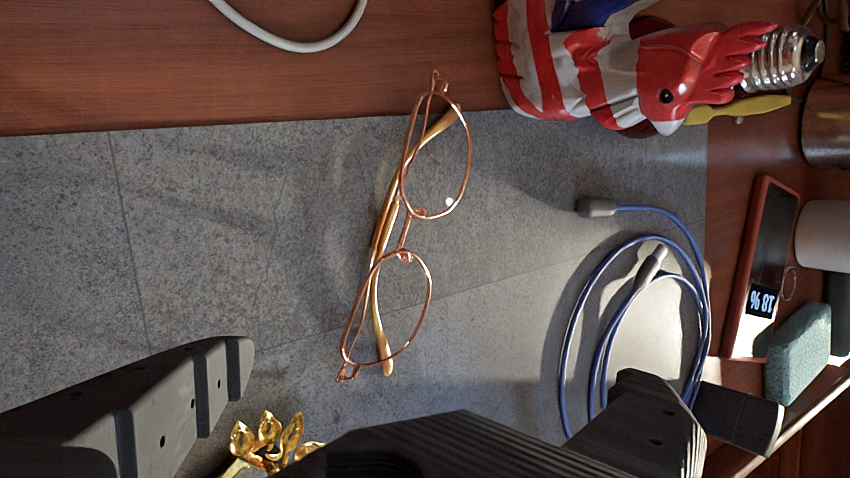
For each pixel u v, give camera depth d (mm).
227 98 195
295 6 205
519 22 246
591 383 339
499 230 280
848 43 508
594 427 67
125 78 176
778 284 471
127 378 76
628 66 216
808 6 462
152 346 189
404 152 214
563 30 234
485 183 271
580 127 307
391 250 243
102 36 171
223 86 194
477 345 281
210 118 192
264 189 206
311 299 223
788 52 237
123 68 175
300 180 214
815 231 487
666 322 387
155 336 189
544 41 238
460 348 274
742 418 393
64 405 67
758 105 407
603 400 349
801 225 496
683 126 369
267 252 209
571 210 312
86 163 171
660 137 355
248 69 198
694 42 194
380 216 234
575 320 320
